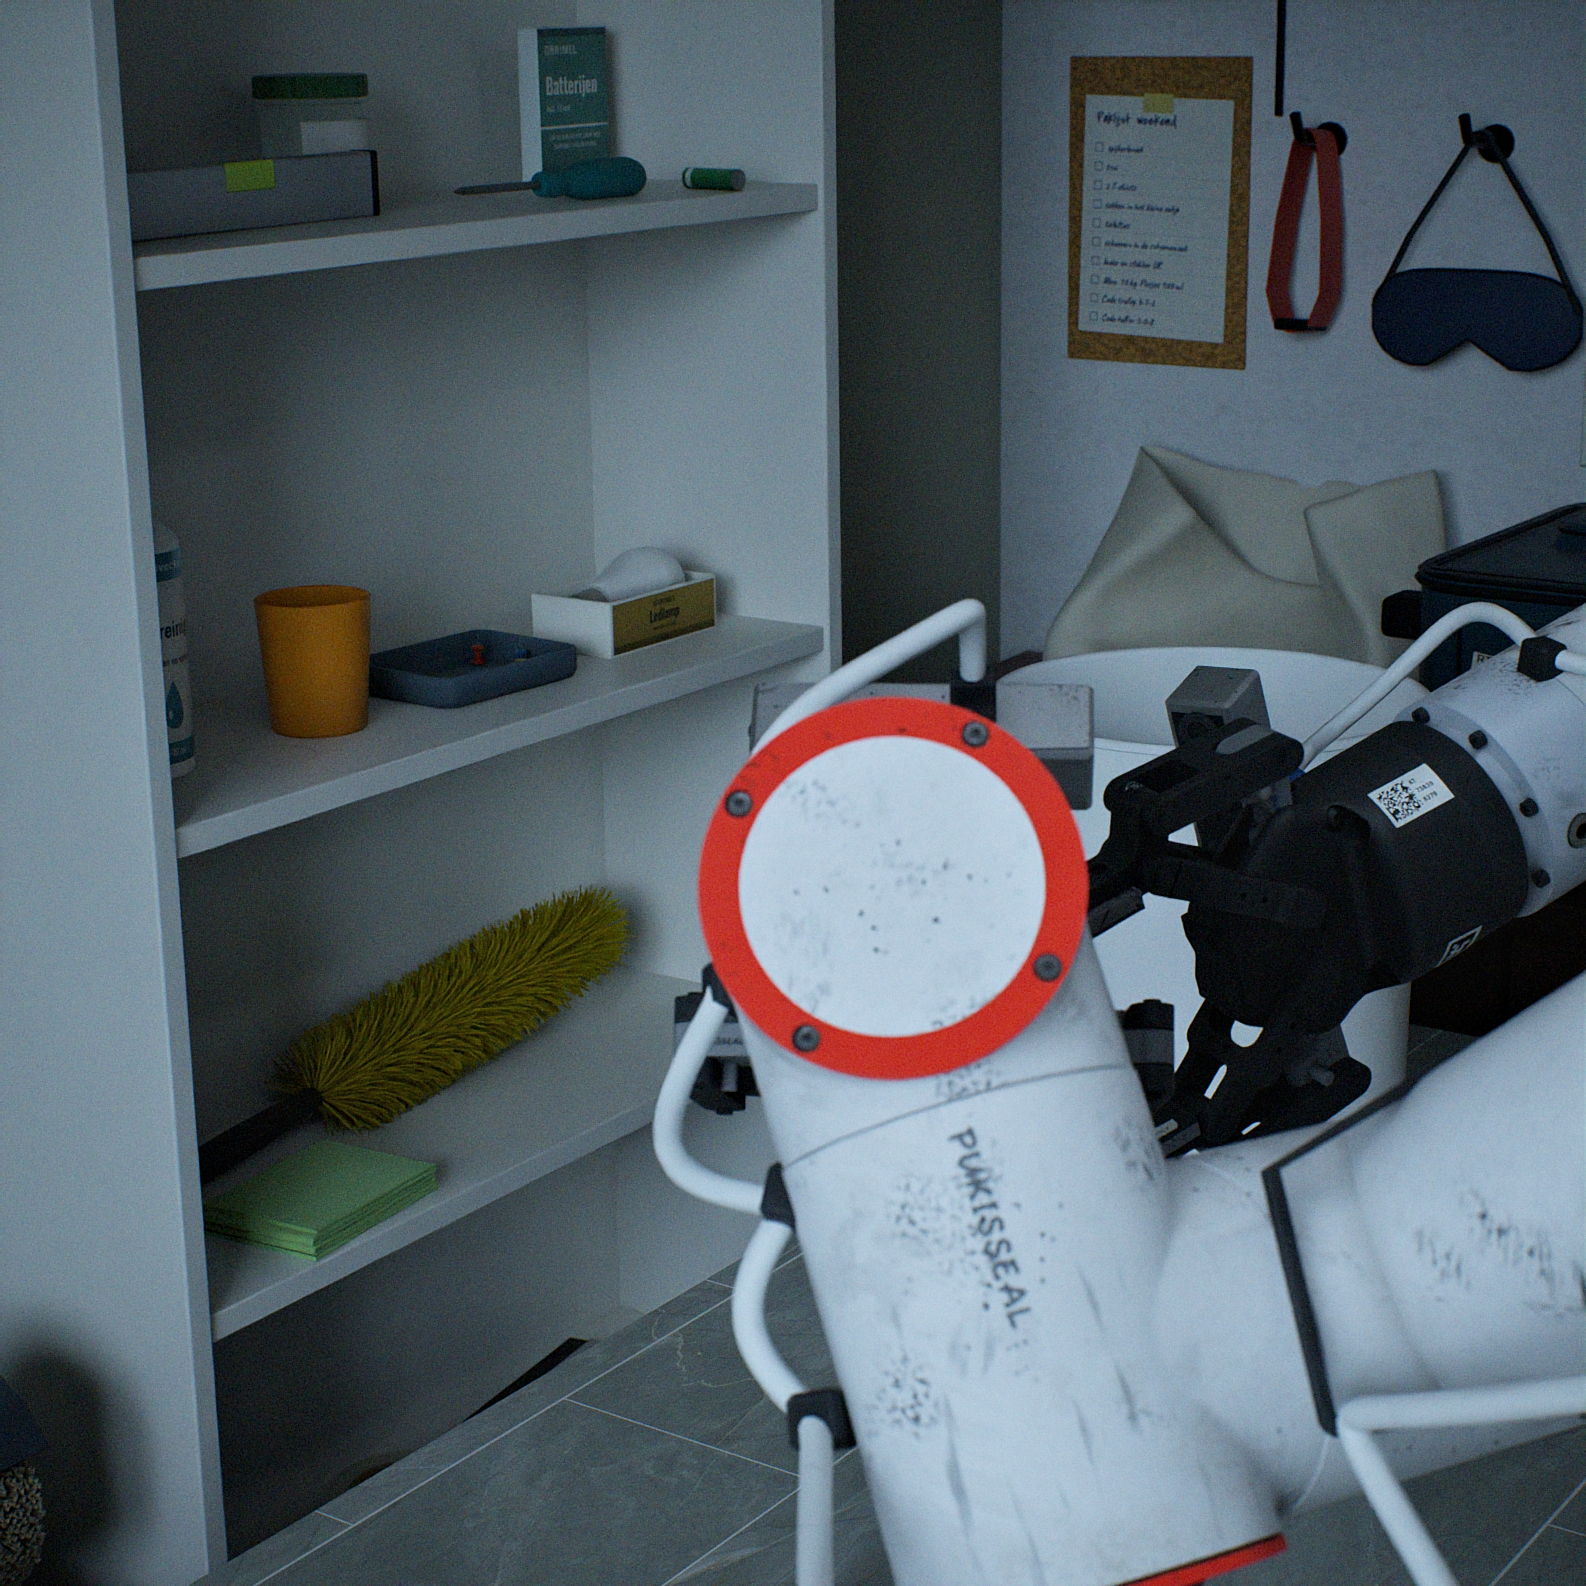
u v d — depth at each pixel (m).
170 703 1.768
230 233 1.745
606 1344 1.463
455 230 1.796
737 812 0.605
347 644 1.865
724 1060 0.812
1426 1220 0.598
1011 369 2.770
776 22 2.086
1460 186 2.476
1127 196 2.649
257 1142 1.965
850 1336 0.602
